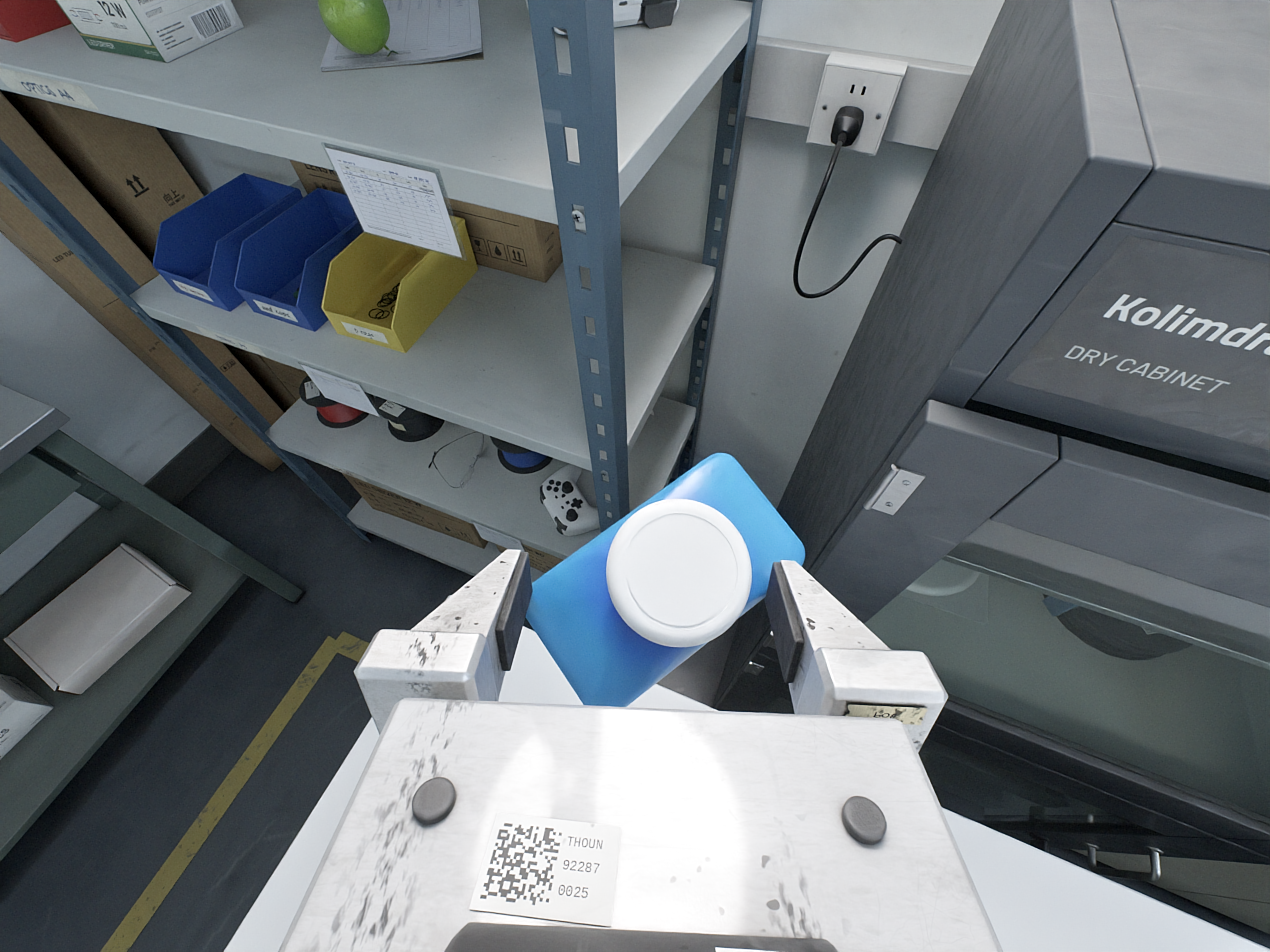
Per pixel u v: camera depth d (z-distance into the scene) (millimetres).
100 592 1207
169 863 1120
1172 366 245
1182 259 211
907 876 71
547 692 498
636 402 707
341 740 1250
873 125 615
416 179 409
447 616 116
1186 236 206
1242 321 220
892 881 71
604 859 72
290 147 437
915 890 70
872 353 592
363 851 72
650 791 80
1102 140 203
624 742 86
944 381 298
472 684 101
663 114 435
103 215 1079
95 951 1043
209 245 856
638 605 113
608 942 59
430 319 789
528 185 377
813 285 872
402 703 91
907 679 101
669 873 71
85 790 1195
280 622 1407
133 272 1160
